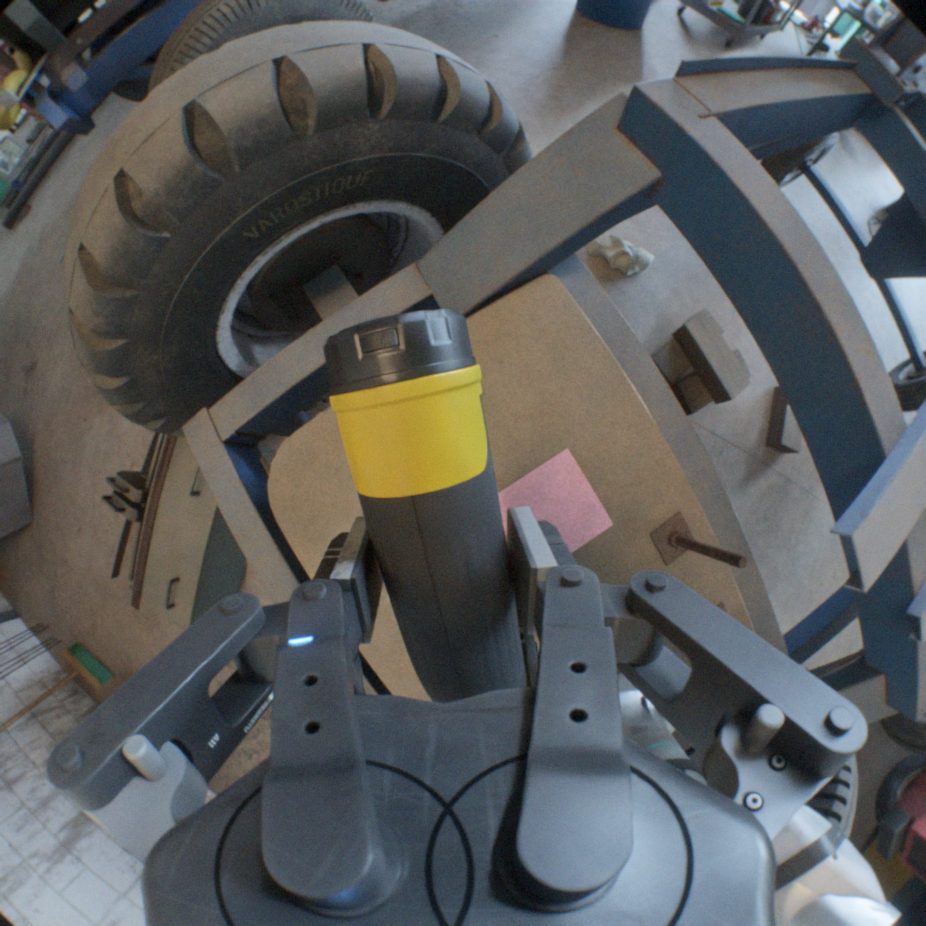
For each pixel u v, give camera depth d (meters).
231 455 0.615
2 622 1.270
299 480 0.540
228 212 0.370
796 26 1.015
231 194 0.351
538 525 0.108
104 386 0.485
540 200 0.434
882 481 0.227
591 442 0.522
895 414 0.243
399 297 0.594
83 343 0.394
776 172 1.025
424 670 0.110
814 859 0.107
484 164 0.548
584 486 0.518
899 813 0.575
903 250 0.753
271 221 0.436
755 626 0.553
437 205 0.627
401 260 0.932
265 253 0.511
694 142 0.263
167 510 1.015
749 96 0.256
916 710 0.228
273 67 0.264
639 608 0.073
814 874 0.098
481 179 0.581
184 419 0.732
